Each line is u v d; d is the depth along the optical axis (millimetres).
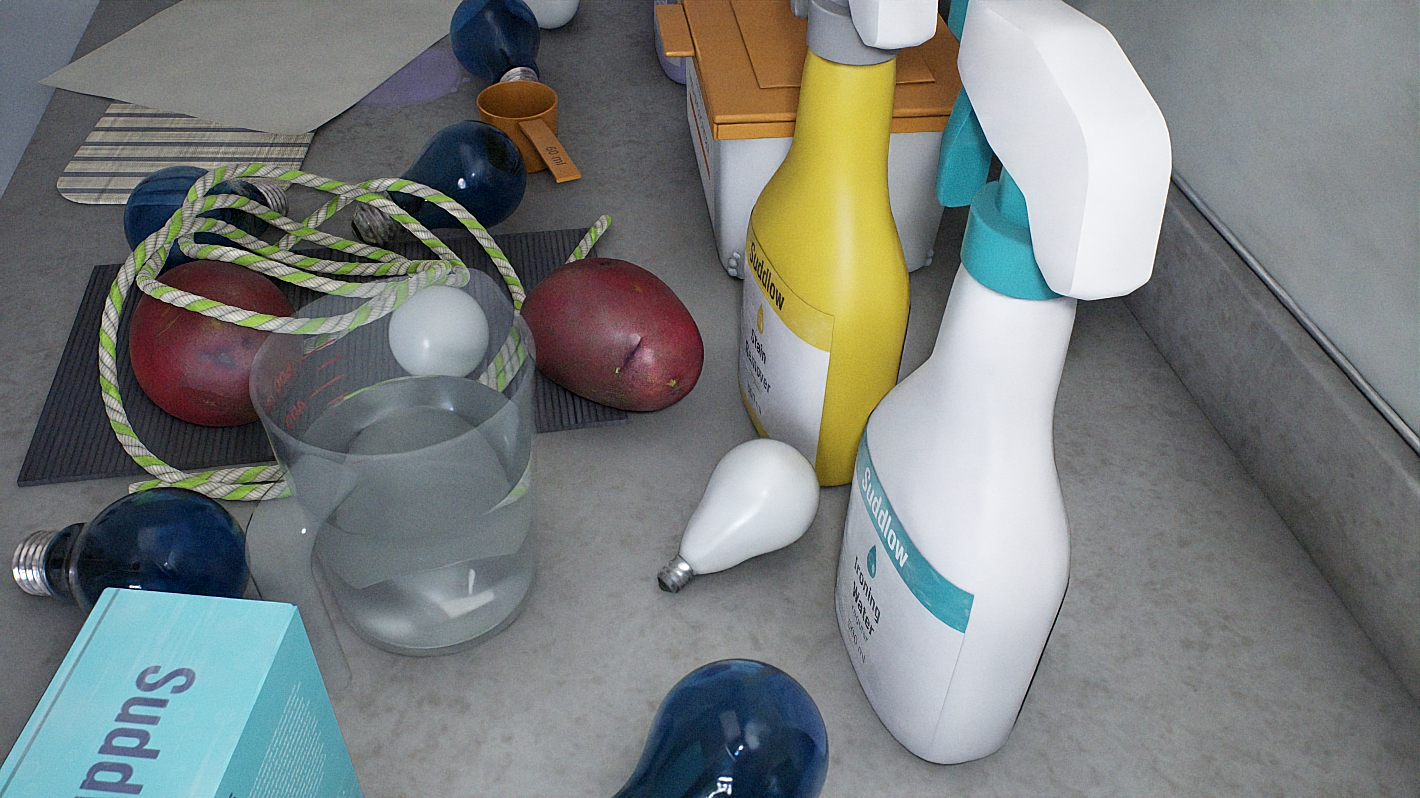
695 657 444
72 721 260
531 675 436
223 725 260
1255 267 526
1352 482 460
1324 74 475
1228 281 527
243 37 820
